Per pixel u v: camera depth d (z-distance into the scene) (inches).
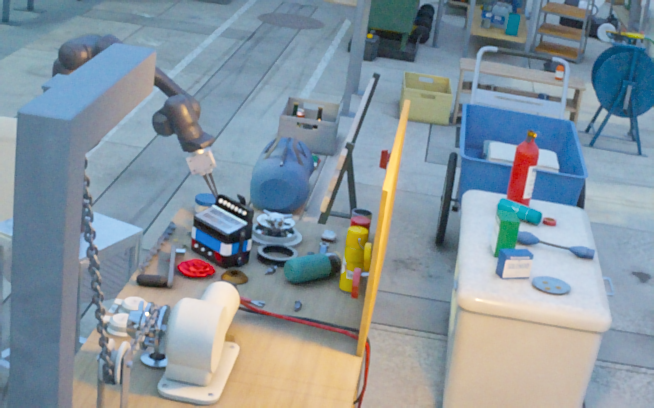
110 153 276.81
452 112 351.33
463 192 230.50
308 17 455.08
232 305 126.57
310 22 446.20
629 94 328.39
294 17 451.22
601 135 349.39
